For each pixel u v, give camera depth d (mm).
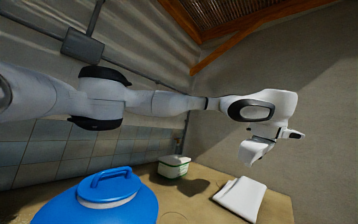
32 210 316
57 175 460
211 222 350
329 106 562
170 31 848
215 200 439
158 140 823
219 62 994
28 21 390
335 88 563
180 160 644
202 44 1083
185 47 981
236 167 741
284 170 606
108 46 566
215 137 867
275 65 738
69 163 484
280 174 611
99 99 293
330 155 527
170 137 910
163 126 861
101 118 285
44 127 426
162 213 361
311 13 686
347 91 539
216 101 441
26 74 157
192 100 427
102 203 173
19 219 287
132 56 656
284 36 744
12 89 130
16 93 135
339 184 495
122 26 607
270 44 783
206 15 898
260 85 764
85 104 265
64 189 415
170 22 842
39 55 412
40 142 422
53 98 192
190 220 348
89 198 170
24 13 383
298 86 647
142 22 686
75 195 193
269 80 739
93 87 267
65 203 178
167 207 390
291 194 572
